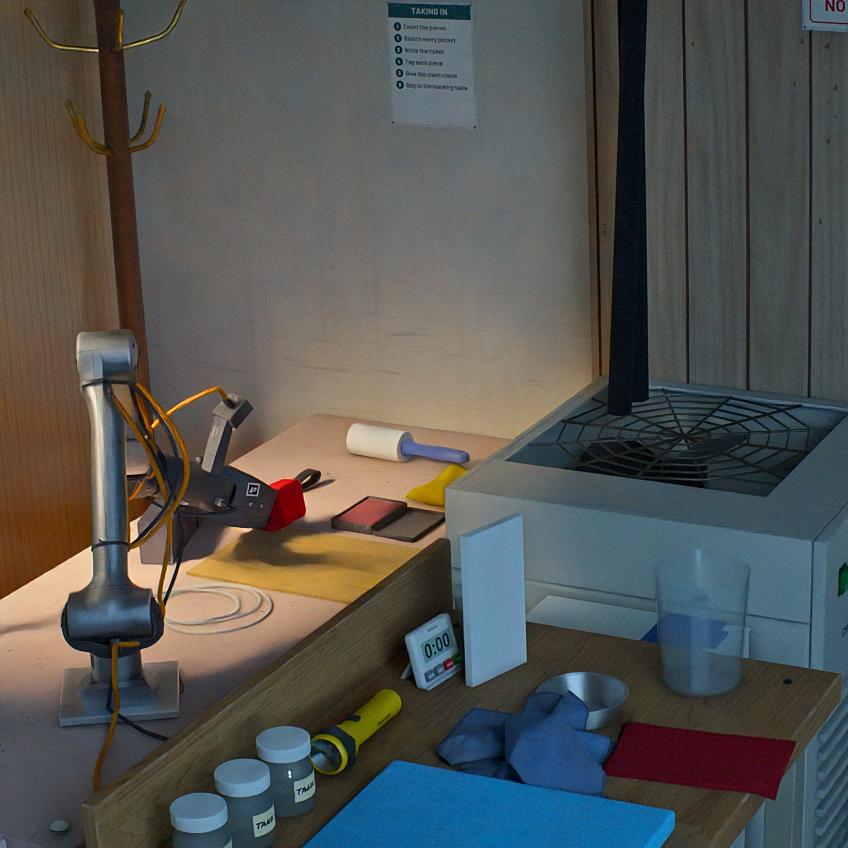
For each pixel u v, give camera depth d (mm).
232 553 3210
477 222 3564
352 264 3703
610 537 2950
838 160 3239
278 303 3799
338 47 3584
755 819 2980
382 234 3657
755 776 2404
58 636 2958
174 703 2721
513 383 3627
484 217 3555
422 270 3642
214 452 3144
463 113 3510
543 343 3577
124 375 2823
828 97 3215
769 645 2886
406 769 2421
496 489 3038
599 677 2613
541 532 2999
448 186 3569
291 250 3752
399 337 3704
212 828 2213
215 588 3099
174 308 3910
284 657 2540
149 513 3200
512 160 3499
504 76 3459
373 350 3737
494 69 3463
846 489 2978
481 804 2337
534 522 3000
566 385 3581
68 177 3719
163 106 3465
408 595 2781
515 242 3543
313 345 3792
